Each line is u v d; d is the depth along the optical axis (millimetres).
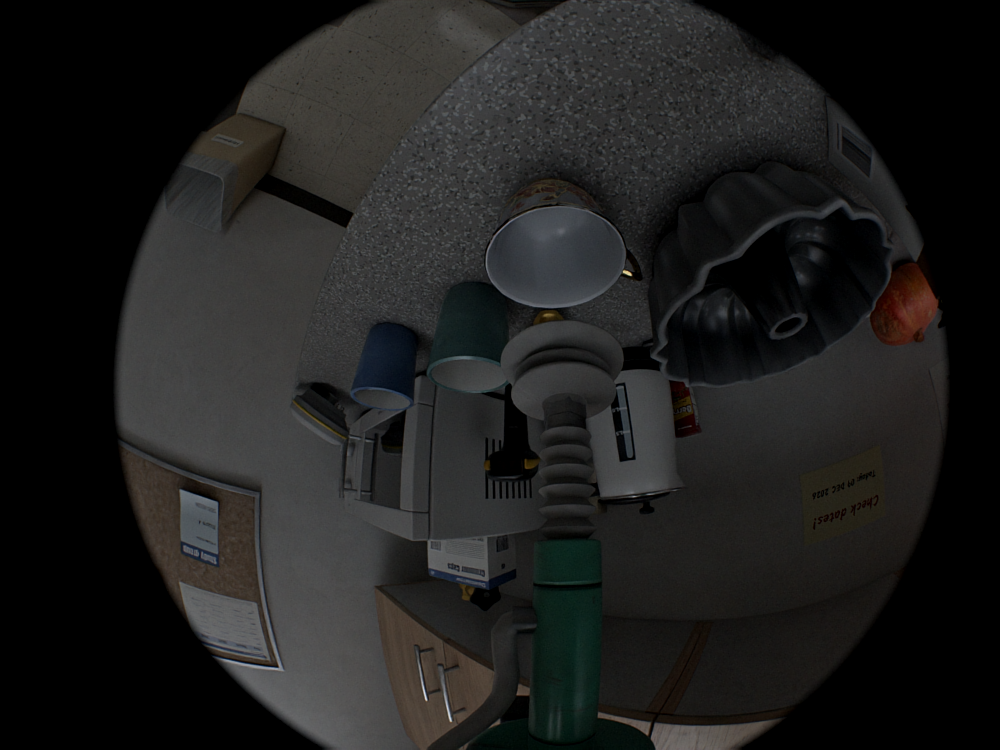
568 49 73
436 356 233
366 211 171
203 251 395
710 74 68
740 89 69
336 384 478
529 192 137
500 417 531
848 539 215
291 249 704
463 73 86
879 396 234
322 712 240
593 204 135
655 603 437
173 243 266
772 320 168
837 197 57
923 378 137
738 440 442
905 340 141
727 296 265
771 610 271
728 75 62
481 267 248
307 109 406
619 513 567
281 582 437
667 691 179
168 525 192
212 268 438
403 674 431
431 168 149
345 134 579
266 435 561
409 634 450
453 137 129
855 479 243
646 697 179
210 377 435
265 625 315
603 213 142
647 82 88
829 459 298
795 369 386
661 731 112
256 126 312
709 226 132
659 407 380
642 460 357
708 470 468
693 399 459
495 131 128
